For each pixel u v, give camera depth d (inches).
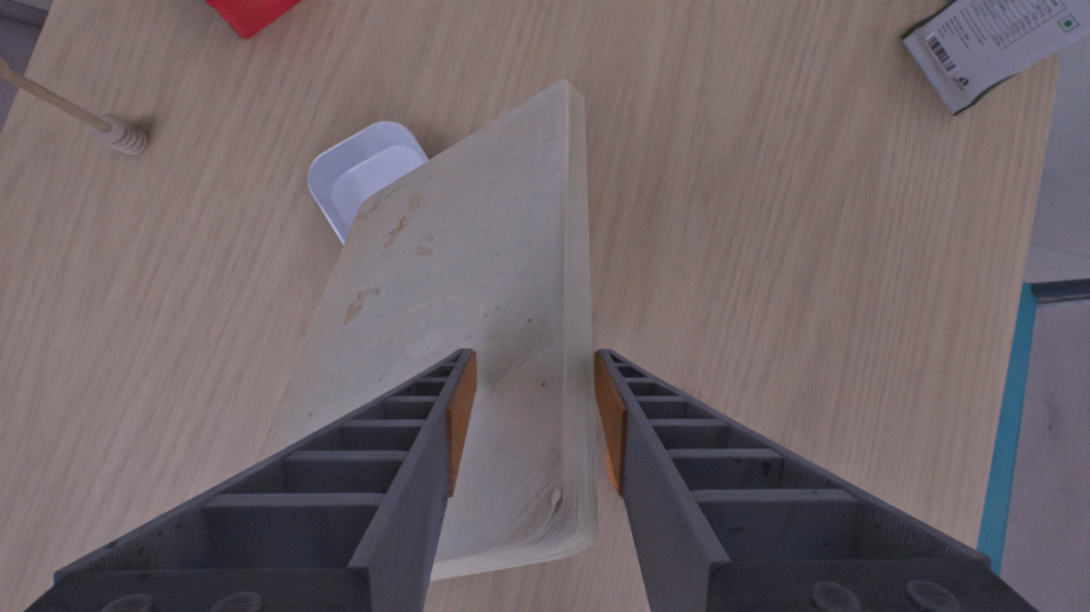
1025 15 13.19
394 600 2.66
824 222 16.48
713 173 16.41
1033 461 46.24
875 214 16.61
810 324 16.15
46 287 14.92
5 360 14.68
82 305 14.93
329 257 15.47
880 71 17.06
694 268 16.10
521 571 14.99
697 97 16.61
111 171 15.32
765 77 16.80
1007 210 16.89
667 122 16.47
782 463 3.41
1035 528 45.71
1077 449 46.58
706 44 16.79
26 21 43.76
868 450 15.91
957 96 16.37
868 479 15.82
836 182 16.62
